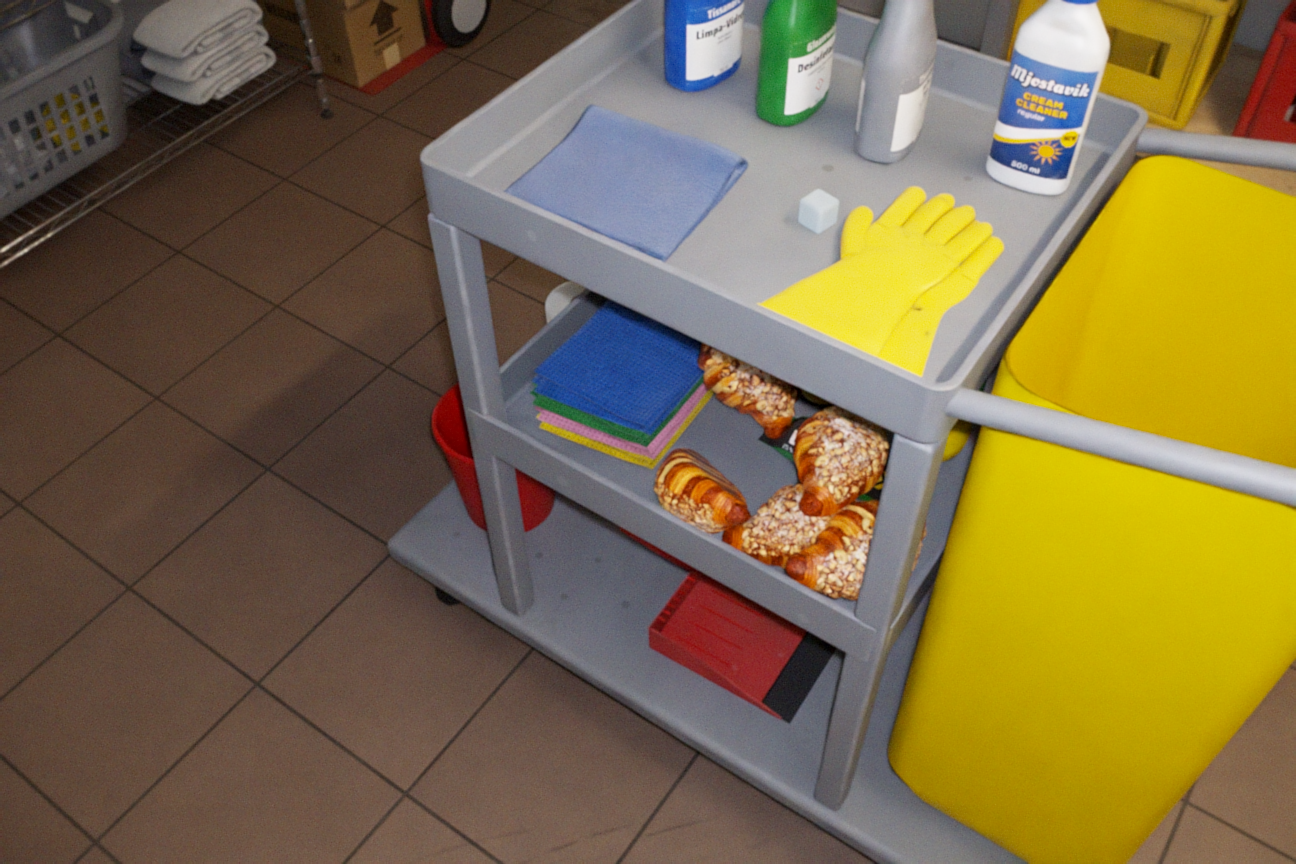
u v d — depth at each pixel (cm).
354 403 208.9
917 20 102.6
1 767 162.2
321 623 178.1
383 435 203.7
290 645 175.5
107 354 218.0
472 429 131.8
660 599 161.4
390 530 189.9
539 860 153.2
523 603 157.8
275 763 162.6
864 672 115.9
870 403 90.0
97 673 172.3
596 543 167.9
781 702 150.2
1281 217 103.5
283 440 203.1
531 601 159.7
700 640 156.6
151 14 241.2
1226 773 160.1
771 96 114.4
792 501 119.0
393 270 233.3
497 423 127.8
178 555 186.8
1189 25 206.9
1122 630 96.1
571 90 120.3
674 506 118.2
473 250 113.0
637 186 109.0
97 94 223.8
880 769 144.3
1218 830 154.6
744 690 149.6
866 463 116.9
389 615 179.0
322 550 187.3
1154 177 107.5
